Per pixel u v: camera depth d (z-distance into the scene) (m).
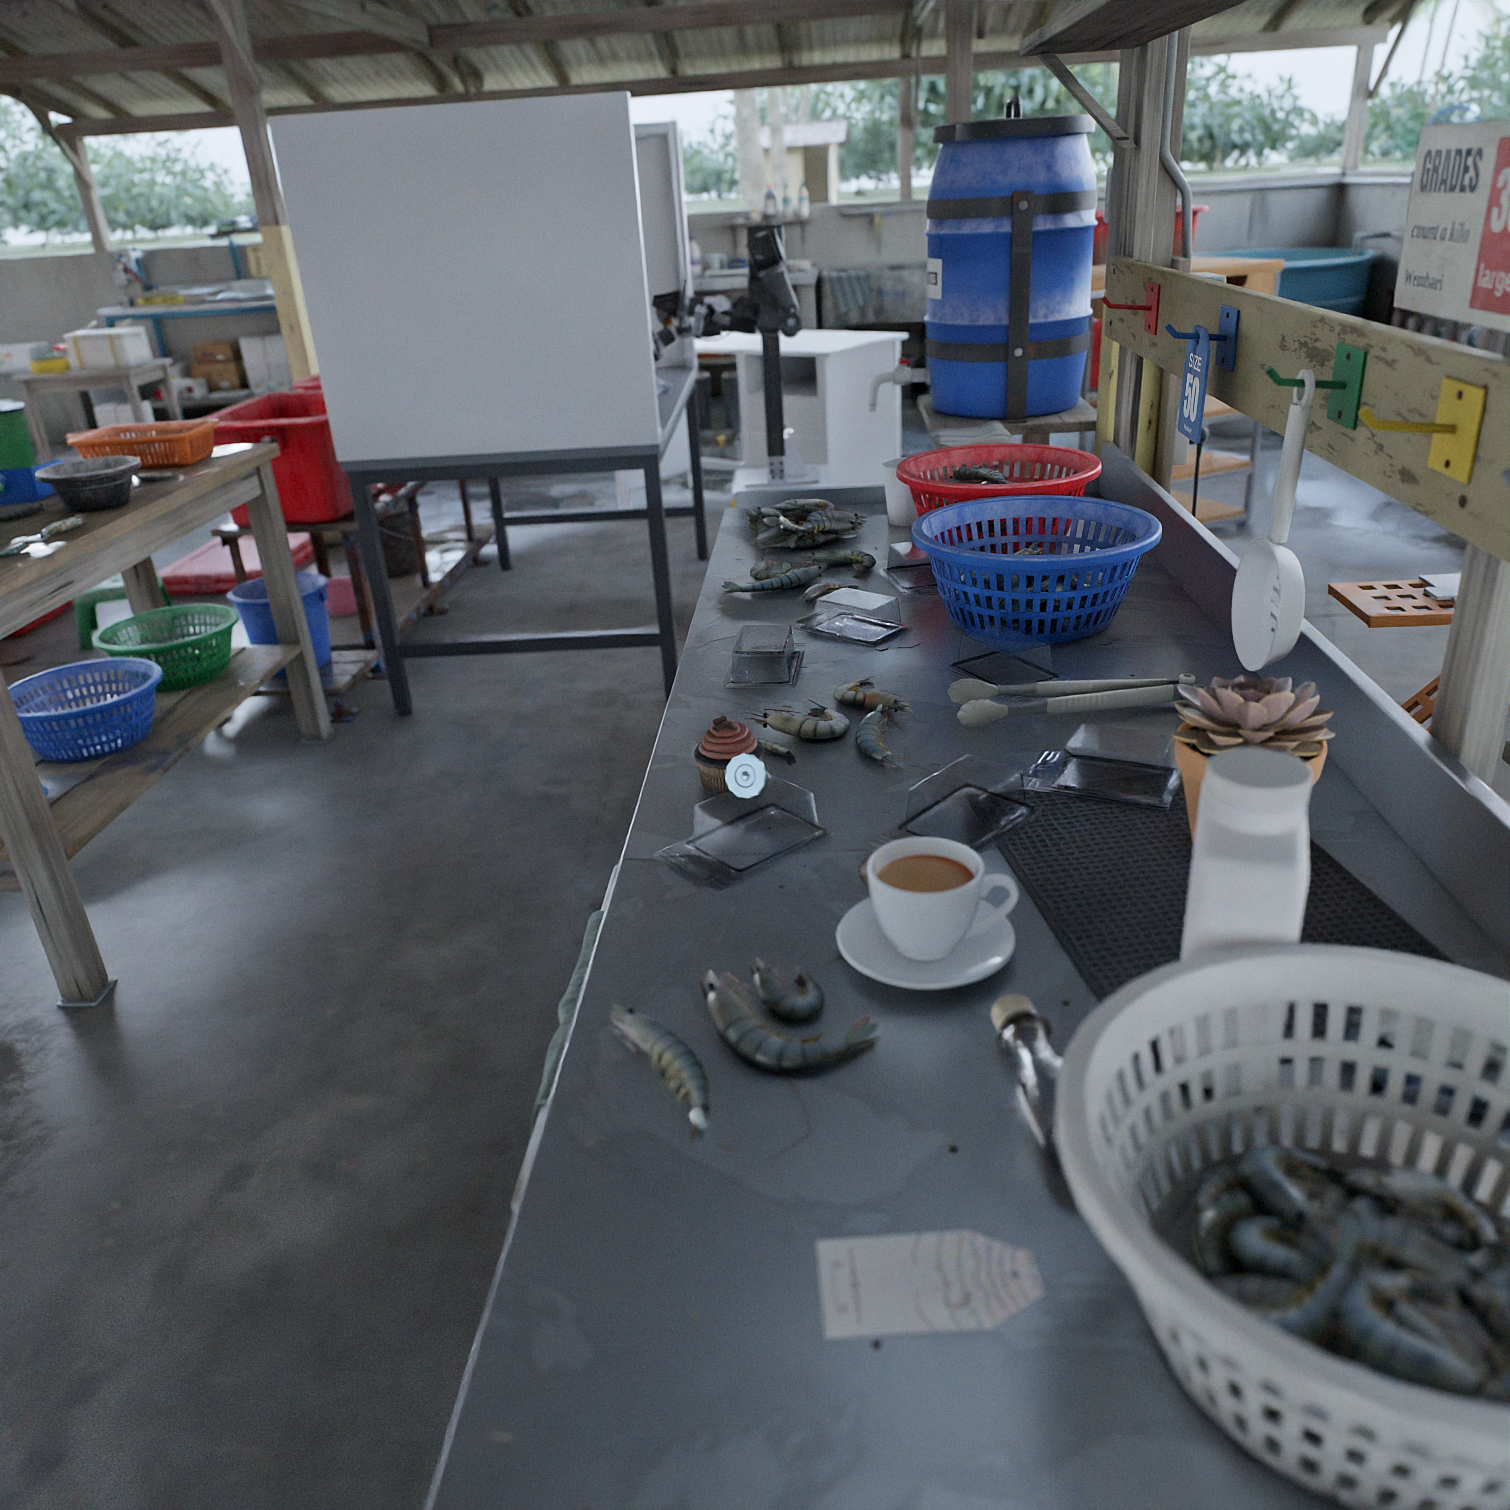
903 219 7.989
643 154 4.282
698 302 3.532
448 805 3.021
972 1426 0.541
